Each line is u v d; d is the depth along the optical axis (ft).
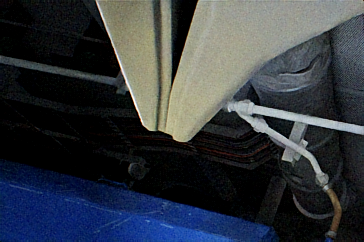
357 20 5.489
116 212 4.376
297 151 5.775
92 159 10.447
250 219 5.002
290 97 5.752
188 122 0.191
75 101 9.642
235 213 11.010
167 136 8.621
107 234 4.287
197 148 8.736
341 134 7.957
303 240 10.645
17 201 4.449
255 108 5.469
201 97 0.170
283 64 5.203
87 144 10.074
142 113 0.195
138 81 0.172
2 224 4.354
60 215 4.378
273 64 5.194
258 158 8.767
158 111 0.192
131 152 10.734
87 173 14.055
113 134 8.709
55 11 6.958
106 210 4.387
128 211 4.403
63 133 9.200
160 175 12.417
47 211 4.398
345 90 6.773
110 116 8.123
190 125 0.193
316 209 9.018
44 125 9.052
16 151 13.973
